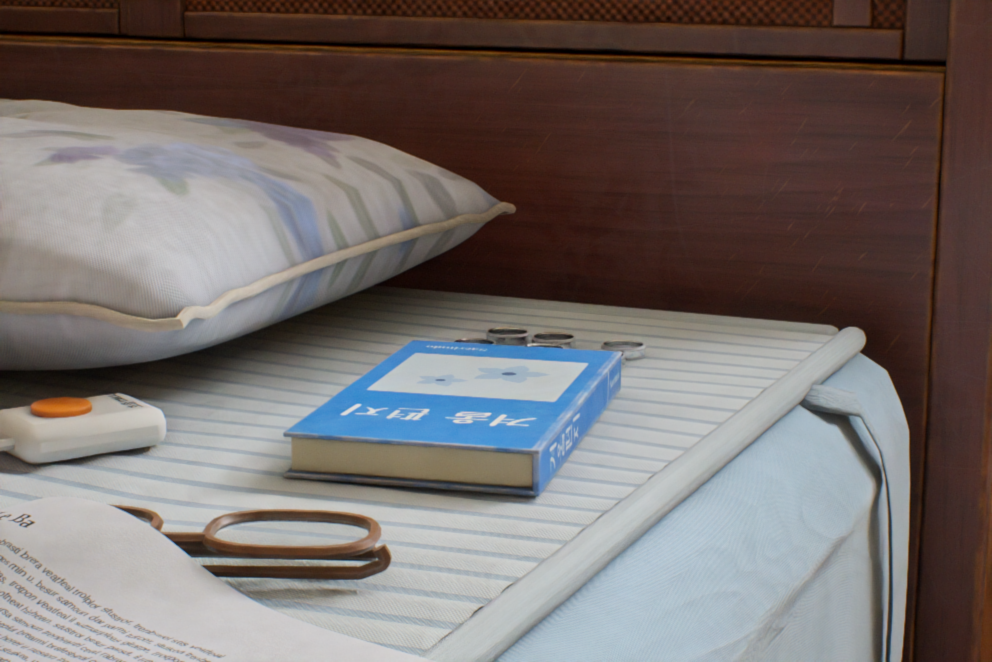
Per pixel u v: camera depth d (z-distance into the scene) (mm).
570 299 1141
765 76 1068
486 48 1197
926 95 1034
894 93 1041
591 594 632
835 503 851
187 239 806
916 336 1061
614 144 1112
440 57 1147
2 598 570
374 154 1016
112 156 874
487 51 1162
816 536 812
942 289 1049
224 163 905
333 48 1197
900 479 996
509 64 1129
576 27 1133
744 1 1094
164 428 757
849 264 1069
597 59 1123
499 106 1137
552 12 1142
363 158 1004
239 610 571
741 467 793
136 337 769
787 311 1088
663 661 644
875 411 963
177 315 759
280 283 855
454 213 1038
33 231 797
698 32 1104
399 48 1188
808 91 1060
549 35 1141
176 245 798
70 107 1060
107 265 778
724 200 1091
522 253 1148
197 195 843
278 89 1195
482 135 1145
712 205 1095
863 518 906
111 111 1007
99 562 584
